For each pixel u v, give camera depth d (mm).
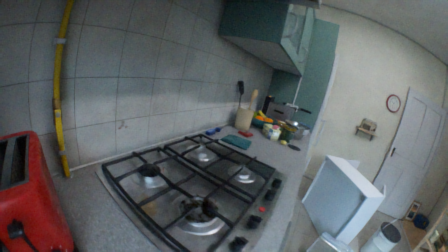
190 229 354
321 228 1422
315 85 1617
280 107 1531
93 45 335
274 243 366
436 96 1168
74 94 338
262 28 667
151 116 637
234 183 585
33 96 221
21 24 110
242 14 696
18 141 156
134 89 523
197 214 402
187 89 763
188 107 818
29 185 108
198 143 738
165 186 477
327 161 1699
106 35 355
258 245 355
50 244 114
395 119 1729
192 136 824
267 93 1879
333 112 2273
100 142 466
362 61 1883
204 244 325
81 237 219
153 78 577
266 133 1199
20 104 187
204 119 980
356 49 1891
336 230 1202
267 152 935
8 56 111
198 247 313
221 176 607
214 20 716
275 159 870
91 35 315
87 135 415
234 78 1104
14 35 104
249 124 1203
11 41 103
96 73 380
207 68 827
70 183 333
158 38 519
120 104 495
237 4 696
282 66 1390
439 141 1133
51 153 307
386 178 1798
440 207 976
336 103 2227
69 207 267
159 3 448
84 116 389
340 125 2244
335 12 1905
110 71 418
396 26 1303
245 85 1293
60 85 290
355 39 1859
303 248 1244
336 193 1401
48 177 187
